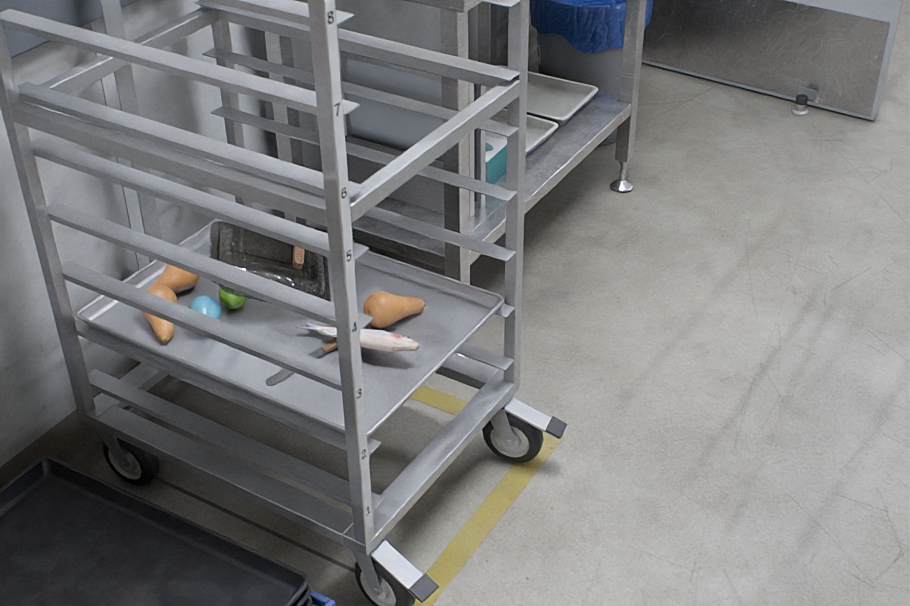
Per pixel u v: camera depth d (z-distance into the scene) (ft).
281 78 8.329
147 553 6.528
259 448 6.886
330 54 4.881
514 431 7.777
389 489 6.878
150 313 6.653
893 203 10.642
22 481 6.914
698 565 7.177
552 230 10.338
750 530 7.406
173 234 8.188
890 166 11.199
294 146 8.667
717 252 10.017
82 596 6.284
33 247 7.115
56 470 7.014
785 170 11.161
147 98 7.582
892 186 10.891
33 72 6.732
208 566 6.445
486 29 10.759
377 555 6.656
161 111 7.728
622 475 7.823
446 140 5.932
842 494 7.654
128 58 5.663
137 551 6.541
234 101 7.778
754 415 8.299
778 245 10.095
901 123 11.922
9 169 6.786
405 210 8.910
